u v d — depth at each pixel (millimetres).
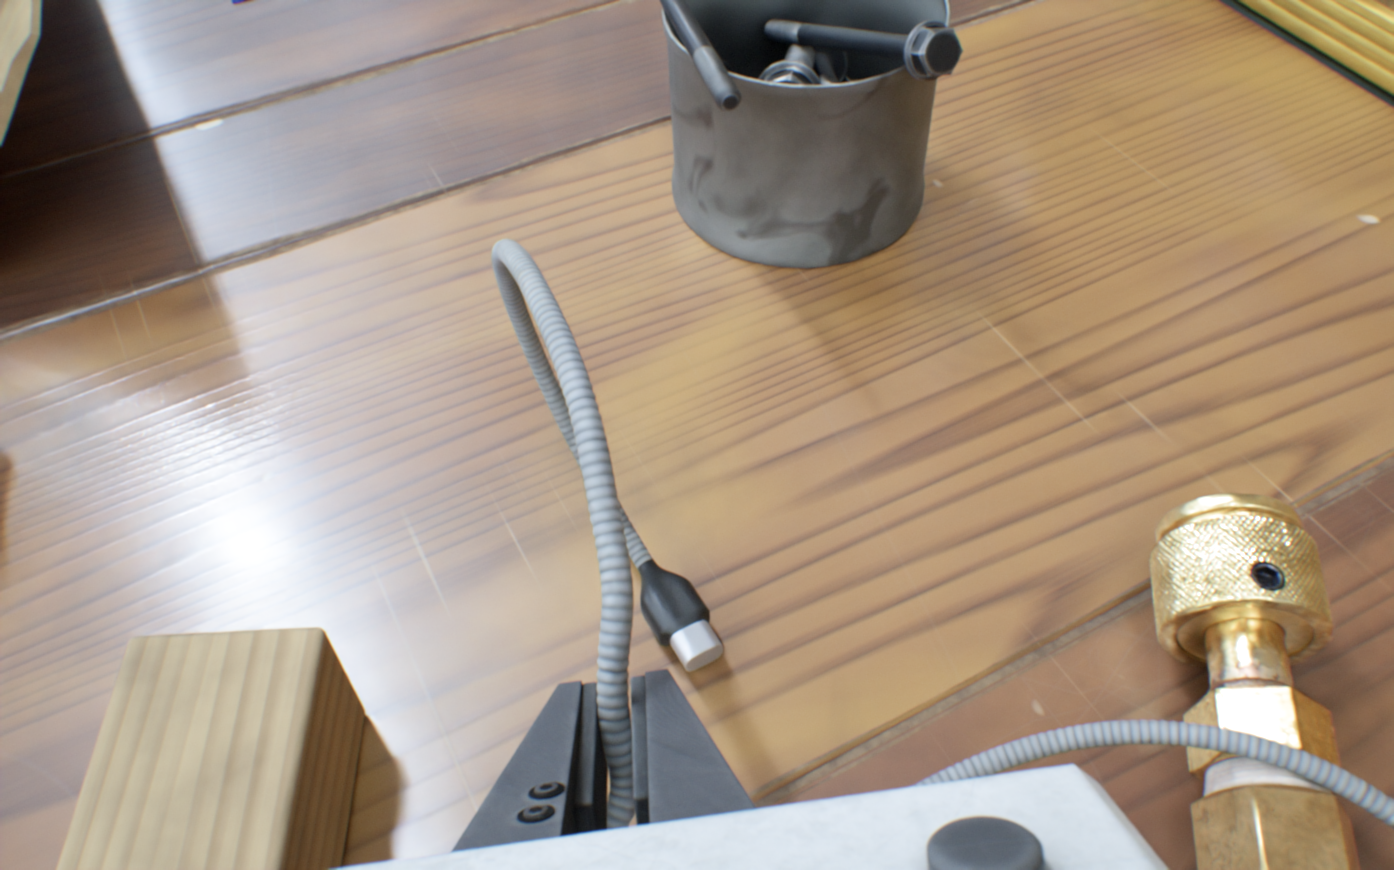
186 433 278
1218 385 284
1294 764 193
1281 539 217
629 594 147
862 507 261
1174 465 268
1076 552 252
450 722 228
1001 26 391
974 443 273
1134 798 216
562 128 356
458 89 371
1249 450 270
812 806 71
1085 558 251
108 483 268
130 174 344
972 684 233
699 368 290
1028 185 335
